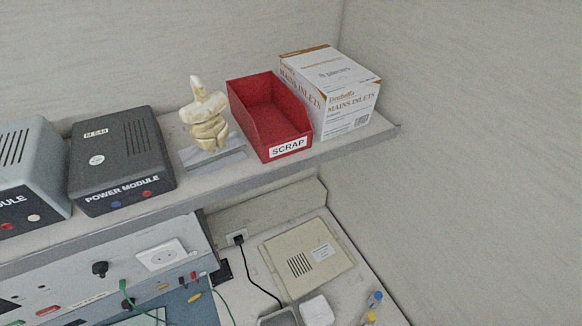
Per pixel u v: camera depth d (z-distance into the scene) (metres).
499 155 0.446
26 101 0.515
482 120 0.452
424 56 0.512
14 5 0.421
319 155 0.545
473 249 0.555
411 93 0.568
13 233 0.416
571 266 0.404
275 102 0.669
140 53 0.544
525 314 0.497
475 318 0.613
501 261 0.506
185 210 0.479
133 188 0.441
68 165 0.503
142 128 0.508
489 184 0.478
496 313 0.556
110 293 0.581
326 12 0.662
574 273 0.403
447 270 0.644
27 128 0.446
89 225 0.443
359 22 0.638
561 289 0.427
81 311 0.580
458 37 0.443
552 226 0.409
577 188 0.366
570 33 0.323
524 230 0.449
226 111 0.663
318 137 0.585
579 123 0.343
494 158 0.455
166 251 0.549
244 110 0.525
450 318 0.691
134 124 0.516
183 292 0.927
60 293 0.507
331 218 1.134
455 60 0.460
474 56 0.431
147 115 0.537
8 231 0.410
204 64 0.618
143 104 0.619
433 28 0.477
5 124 0.453
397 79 0.590
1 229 0.402
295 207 1.068
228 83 0.597
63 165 0.484
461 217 0.556
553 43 0.340
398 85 0.593
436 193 0.596
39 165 0.411
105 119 0.528
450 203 0.570
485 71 0.423
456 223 0.573
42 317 0.533
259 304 0.903
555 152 0.375
